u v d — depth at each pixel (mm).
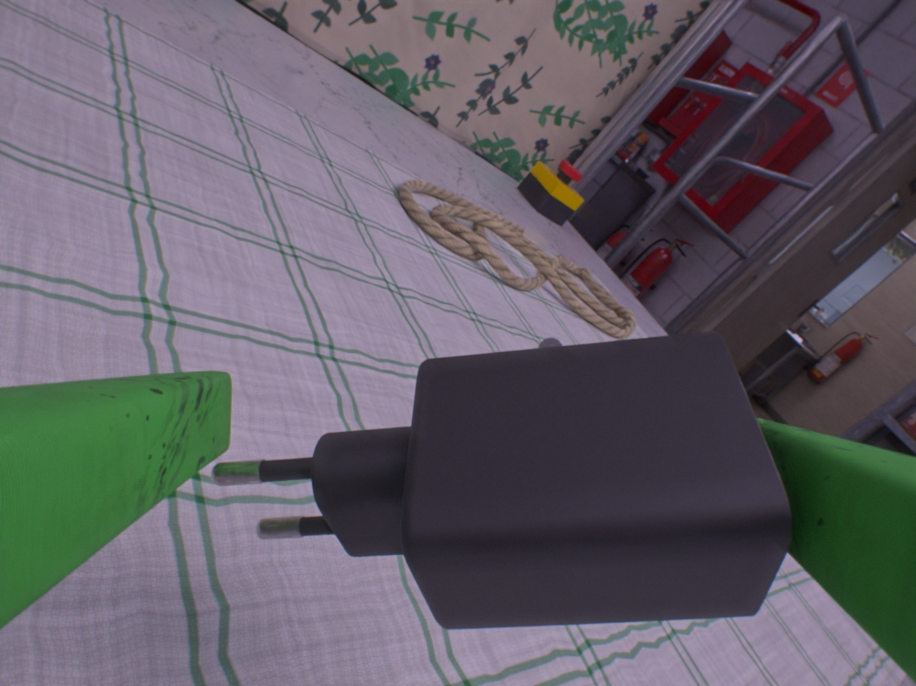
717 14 881
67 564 63
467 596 86
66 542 62
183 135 324
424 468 85
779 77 1311
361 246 372
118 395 74
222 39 502
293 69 581
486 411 91
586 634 238
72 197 226
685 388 88
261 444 199
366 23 722
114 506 70
